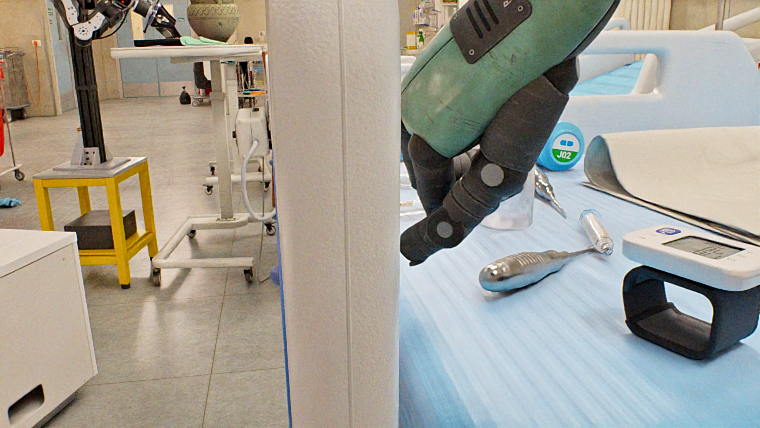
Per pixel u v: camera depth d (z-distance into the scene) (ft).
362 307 0.687
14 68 27.919
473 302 1.614
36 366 4.771
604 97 3.937
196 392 5.559
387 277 0.692
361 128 0.621
